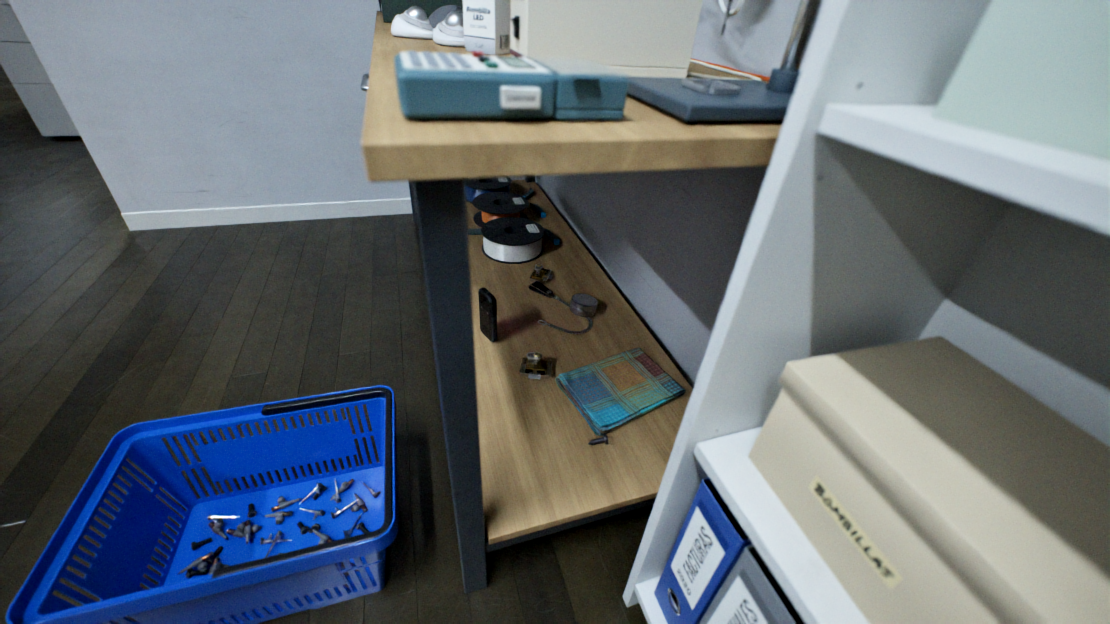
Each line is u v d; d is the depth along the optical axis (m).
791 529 0.430
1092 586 0.266
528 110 0.357
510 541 0.712
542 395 0.927
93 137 1.507
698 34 0.863
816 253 0.387
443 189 0.352
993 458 0.341
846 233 0.385
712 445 0.506
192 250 1.603
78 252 1.541
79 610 0.540
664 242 1.076
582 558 0.819
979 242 0.458
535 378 0.955
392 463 0.715
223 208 1.746
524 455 0.805
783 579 0.399
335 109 1.679
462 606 0.742
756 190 0.771
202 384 1.095
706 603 0.555
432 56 0.366
